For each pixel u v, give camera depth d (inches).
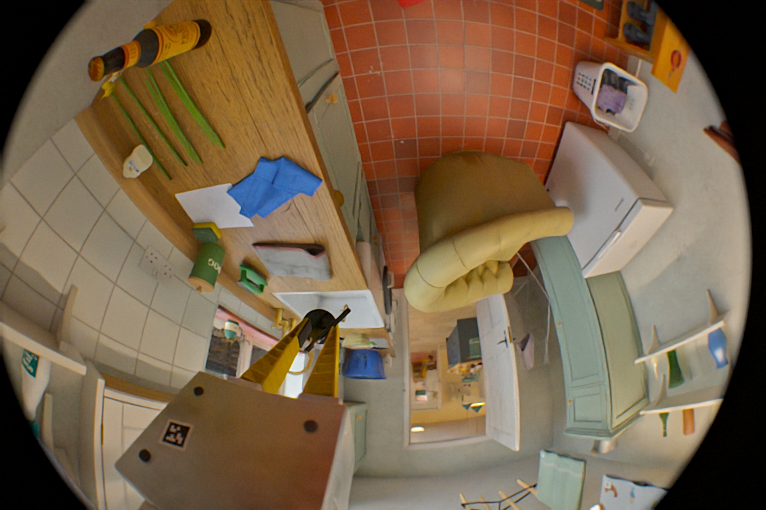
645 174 21.86
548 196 43.94
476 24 24.25
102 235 11.74
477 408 129.43
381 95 41.56
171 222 22.67
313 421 2.90
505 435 49.57
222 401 2.99
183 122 12.54
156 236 20.32
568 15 13.35
